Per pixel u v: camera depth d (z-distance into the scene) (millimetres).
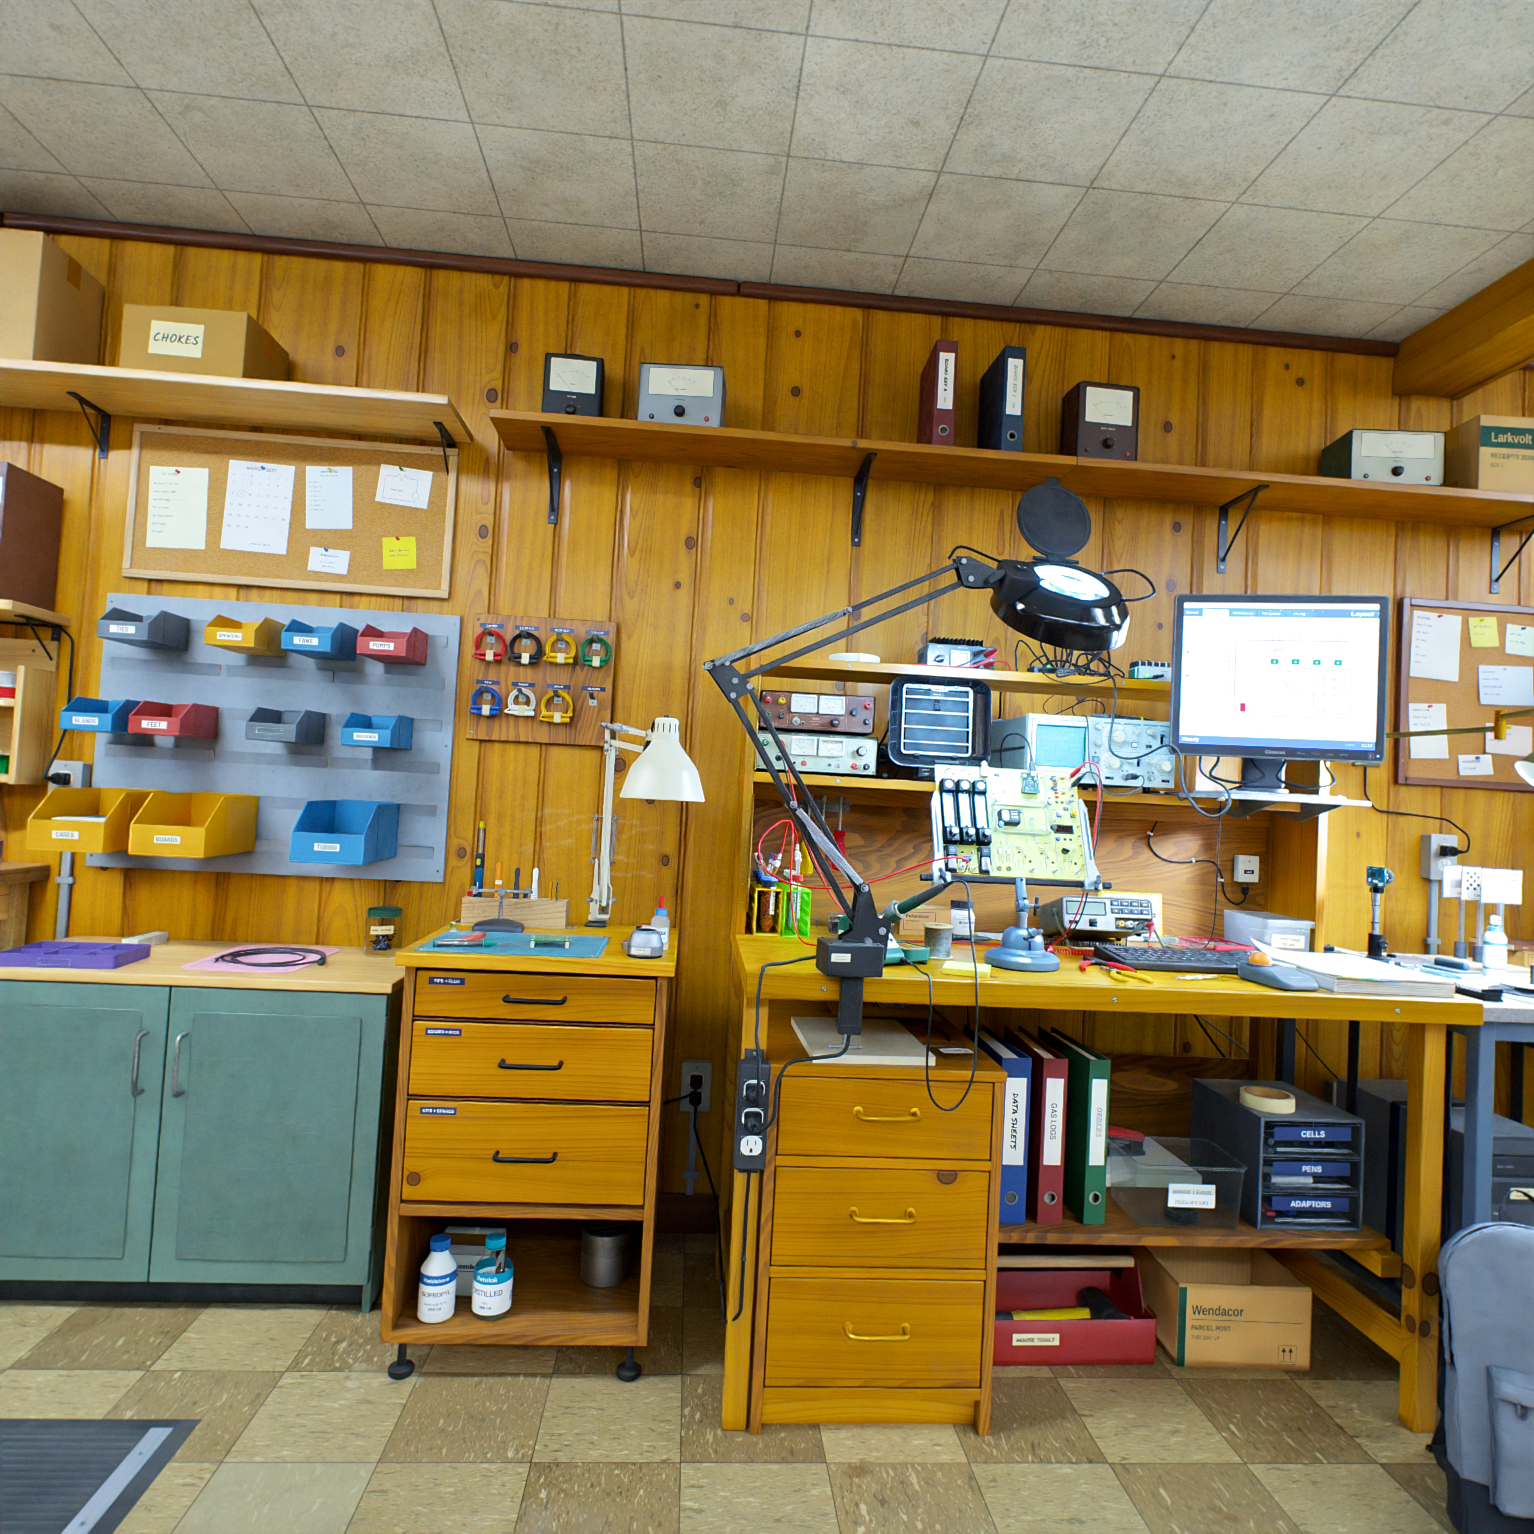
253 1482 1415
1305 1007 1610
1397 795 2483
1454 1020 1630
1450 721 2489
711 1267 2132
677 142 1881
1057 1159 1747
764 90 1731
